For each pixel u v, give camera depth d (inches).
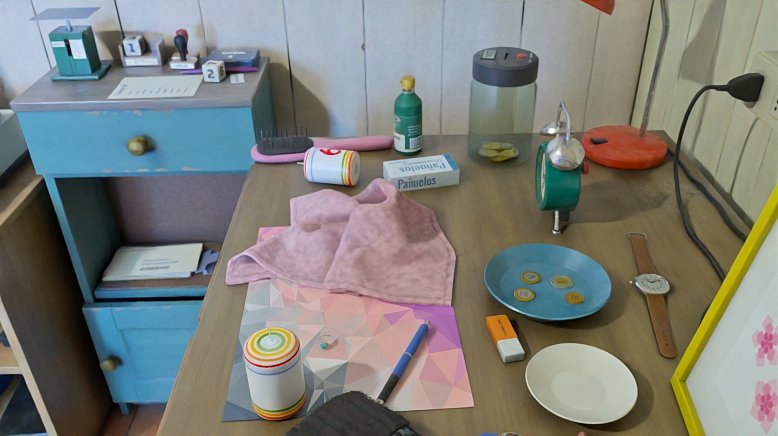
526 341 28.11
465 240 34.61
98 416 61.04
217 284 31.80
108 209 59.20
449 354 27.47
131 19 52.15
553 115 56.94
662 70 50.60
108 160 48.04
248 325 29.20
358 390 25.88
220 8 51.81
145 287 56.07
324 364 27.10
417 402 25.31
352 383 26.19
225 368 27.07
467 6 51.98
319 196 35.66
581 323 29.01
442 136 45.31
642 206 37.17
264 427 24.48
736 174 40.23
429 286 31.09
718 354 23.29
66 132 46.85
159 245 61.34
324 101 55.97
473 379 26.32
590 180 39.78
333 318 29.50
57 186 50.15
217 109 46.10
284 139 43.27
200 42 53.20
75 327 56.96
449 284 31.19
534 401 25.31
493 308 29.96
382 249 32.27
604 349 27.63
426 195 38.60
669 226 35.40
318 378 26.45
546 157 33.14
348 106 56.25
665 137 44.58
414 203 35.94
